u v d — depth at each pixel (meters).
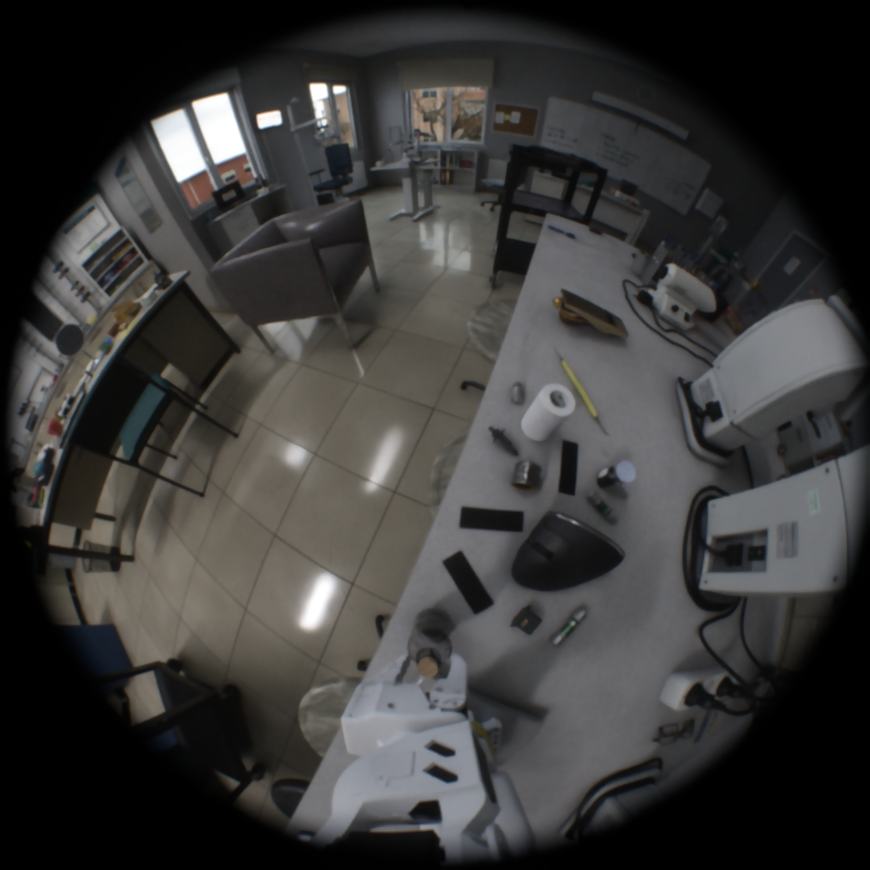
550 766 0.109
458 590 0.232
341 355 1.338
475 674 0.188
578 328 0.402
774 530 0.106
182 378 1.327
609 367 0.364
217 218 1.412
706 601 0.183
